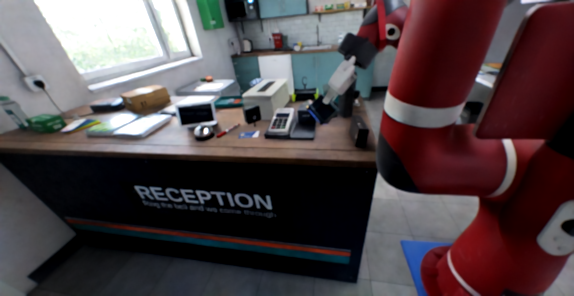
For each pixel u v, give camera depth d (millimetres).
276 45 3620
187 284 1235
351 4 3289
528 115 260
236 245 1162
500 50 2369
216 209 1005
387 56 3701
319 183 797
